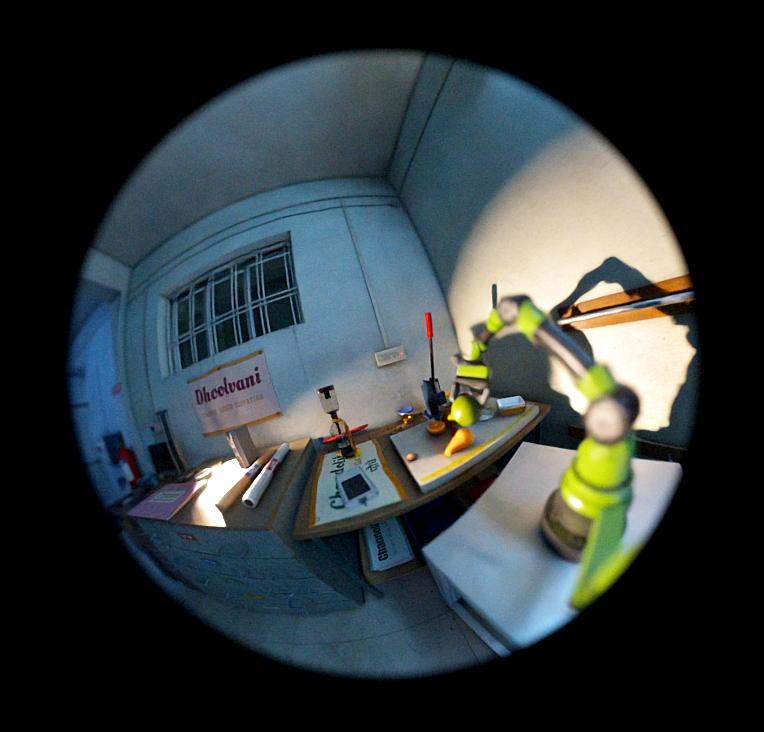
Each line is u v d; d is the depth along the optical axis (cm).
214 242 72.0
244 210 76.8
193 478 42.7
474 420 37.7
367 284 97.7
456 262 86.4
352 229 96.3
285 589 21.9
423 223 97.2
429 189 73.9
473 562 15.7
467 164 42.2
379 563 44.2
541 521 15.8
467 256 76.5
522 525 18.3
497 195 41.6
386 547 53.0
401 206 106.9
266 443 82.0
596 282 24.2
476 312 86.9
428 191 75.6
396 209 105.7
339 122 41.7
